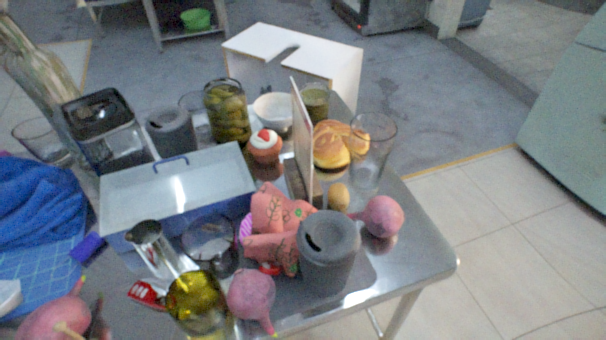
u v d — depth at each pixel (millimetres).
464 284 1347
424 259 596
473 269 1389
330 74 1420
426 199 1648
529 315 1255
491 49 2731
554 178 1724
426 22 2823
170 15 3240
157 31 2760
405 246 614
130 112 625
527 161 1826
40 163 735
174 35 2698
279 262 561
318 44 1608
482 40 2842
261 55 1537
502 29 3004
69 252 590
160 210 631
